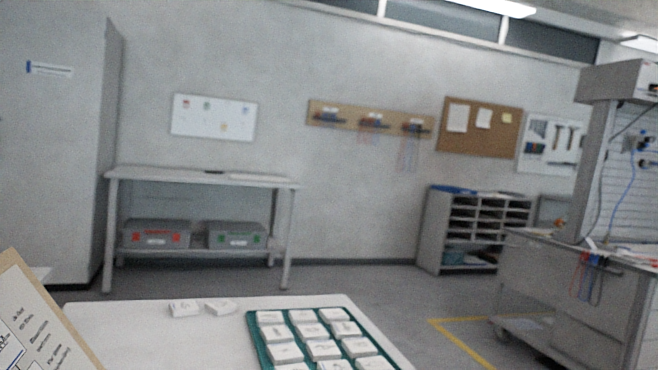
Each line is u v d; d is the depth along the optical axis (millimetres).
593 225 1914
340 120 3283
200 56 2877
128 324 801
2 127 2123
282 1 2977
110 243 2376
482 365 2034
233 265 3214
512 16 3693
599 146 1889
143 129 2840
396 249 3701
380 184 3530
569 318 1931
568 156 4164
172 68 2832
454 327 2458
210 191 3068
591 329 1827
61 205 2276
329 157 3333
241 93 3015
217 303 912
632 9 4100
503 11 3530
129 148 2832
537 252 2090
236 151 3079
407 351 2099
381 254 3658
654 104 1757
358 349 761
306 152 3261
